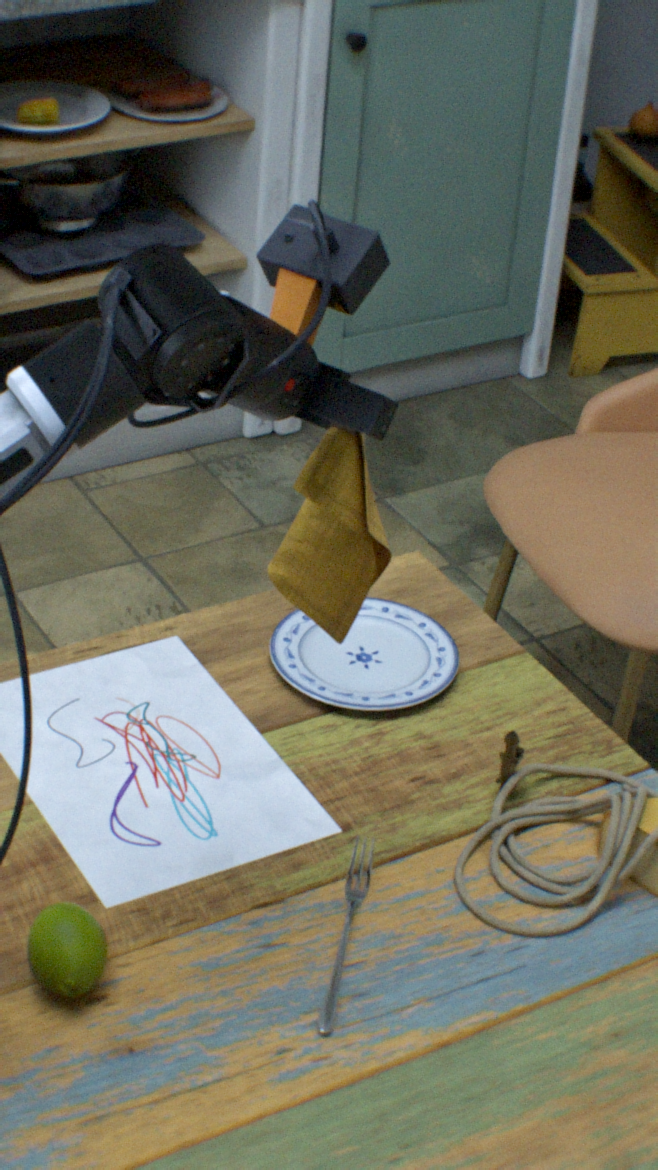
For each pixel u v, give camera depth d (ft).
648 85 14.516
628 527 8.369
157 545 10.961
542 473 8.767
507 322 12.496
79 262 10.925
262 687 5.761
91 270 11.048
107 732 5.536
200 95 10.820
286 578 4.611
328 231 3.913
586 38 11.592
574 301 13.922
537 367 12.833
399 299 11.974
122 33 11.980
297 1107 4.452
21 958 4.785
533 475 8.774
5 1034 4.576
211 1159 4.309
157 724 5.581
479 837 5.228
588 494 8.581
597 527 8.391
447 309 12.215
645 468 8.752
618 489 8.600
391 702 5.662
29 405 3.575
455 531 11.285
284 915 4.978
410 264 11.873
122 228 11.452
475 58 11.298
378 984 4.798
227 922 4.943
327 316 11.724
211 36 11.122
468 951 4.912
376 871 5.137
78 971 4.579
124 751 5.472
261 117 10.845
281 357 3.731
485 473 11.848
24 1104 4.403
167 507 11.294
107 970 4.775
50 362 3.597
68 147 10.389
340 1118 4.433
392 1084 4.529
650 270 13.880
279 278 3.998
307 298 3.966
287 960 4.846
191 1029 4.633
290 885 5.070
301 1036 4.638
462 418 12.389
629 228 13.624
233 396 3.740
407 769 5.491
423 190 11.623
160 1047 4.579
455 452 12.029
